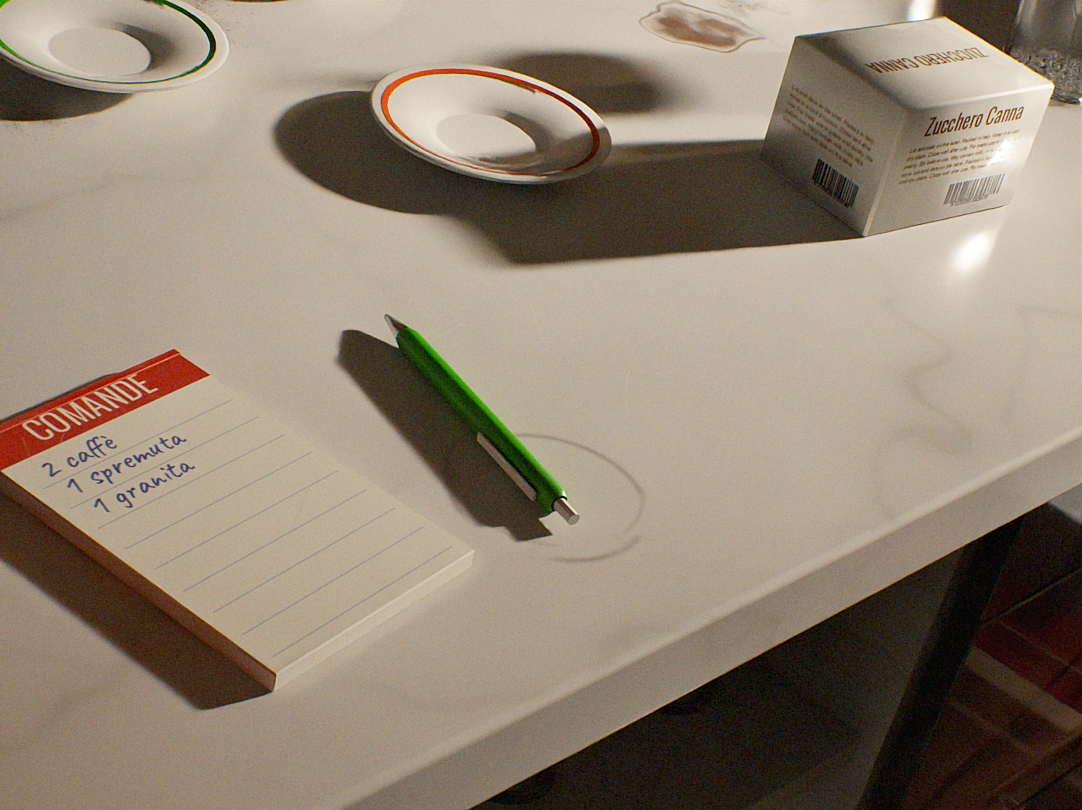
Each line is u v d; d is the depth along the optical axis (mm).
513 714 647
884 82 955
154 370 746
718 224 953
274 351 788
